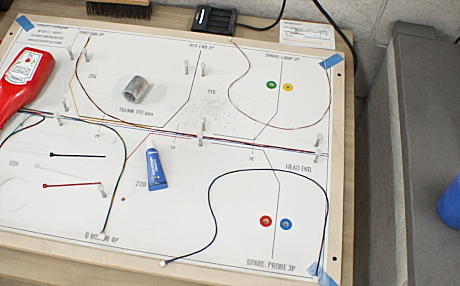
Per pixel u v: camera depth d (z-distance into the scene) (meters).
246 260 0.774
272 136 0.910
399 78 0.991
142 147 0.890
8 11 1.118
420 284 0.732
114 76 0.984
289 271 0.765
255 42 1.047
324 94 0.970
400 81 0.981
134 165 0.868
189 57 1.017
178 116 0.931
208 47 1.035
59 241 0.784
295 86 0.980
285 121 0.930
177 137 0.904
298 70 1.004
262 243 0.791
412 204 0.812
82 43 1.035
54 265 0.779
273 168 0.871
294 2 1.083
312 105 0.953
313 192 0.846
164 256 0.775
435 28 1.070
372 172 1.135
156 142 0.897
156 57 1.015
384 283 0.907
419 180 0.838
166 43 1.039
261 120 0.930
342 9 1.075
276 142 0.903
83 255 0.772
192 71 0.995
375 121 1.173
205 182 0.852
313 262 0.774
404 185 0.866
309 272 0.765
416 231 0.783
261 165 0.874
